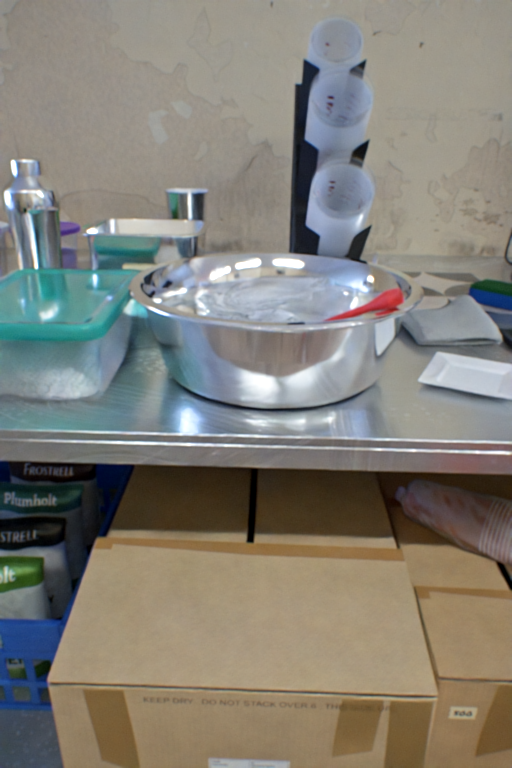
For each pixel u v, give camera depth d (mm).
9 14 1302
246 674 688
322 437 624
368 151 1392
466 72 1318
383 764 722
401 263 1392
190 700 686
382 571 824
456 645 767
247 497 1021
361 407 689
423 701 674
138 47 1319
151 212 1468
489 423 656
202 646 718
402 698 674
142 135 1395
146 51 1322
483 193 1424
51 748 960
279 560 837
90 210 1471
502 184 1413
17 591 1000
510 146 1379
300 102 1089
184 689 681
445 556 933
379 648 719
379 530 943
